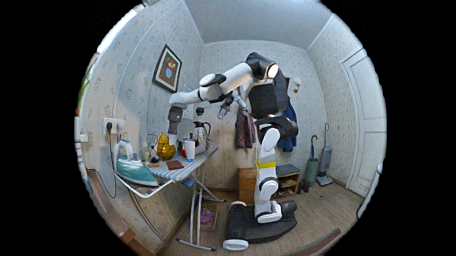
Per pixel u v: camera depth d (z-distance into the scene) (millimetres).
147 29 231
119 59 163
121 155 206
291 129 542
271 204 679
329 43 517
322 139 1272
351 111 611
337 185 715
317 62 1115
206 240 448
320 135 1279
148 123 538
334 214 281
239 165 1400
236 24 980
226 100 991
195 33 1036
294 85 1333
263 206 561
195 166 413
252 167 1383
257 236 407
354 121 565
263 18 767
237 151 1405
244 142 1306
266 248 311
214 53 1456
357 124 497
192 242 387
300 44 1153
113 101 224
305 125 1314
